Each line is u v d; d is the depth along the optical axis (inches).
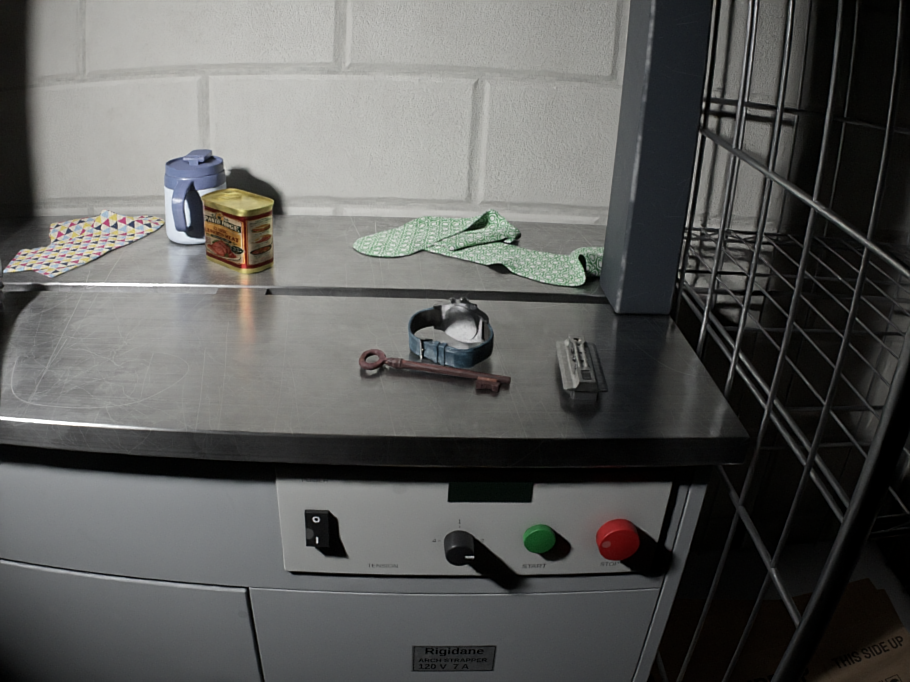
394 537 28.20
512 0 41.87
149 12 40.68
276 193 46.04
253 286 36.18
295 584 29.25
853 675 43.42
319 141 44.85
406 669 31.72
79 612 29.70
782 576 54.72
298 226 44.04
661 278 34.62
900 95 44.79
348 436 25.51
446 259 40.41
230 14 41.21
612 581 30.04
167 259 38.69
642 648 32.07
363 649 31.04
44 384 26.88
